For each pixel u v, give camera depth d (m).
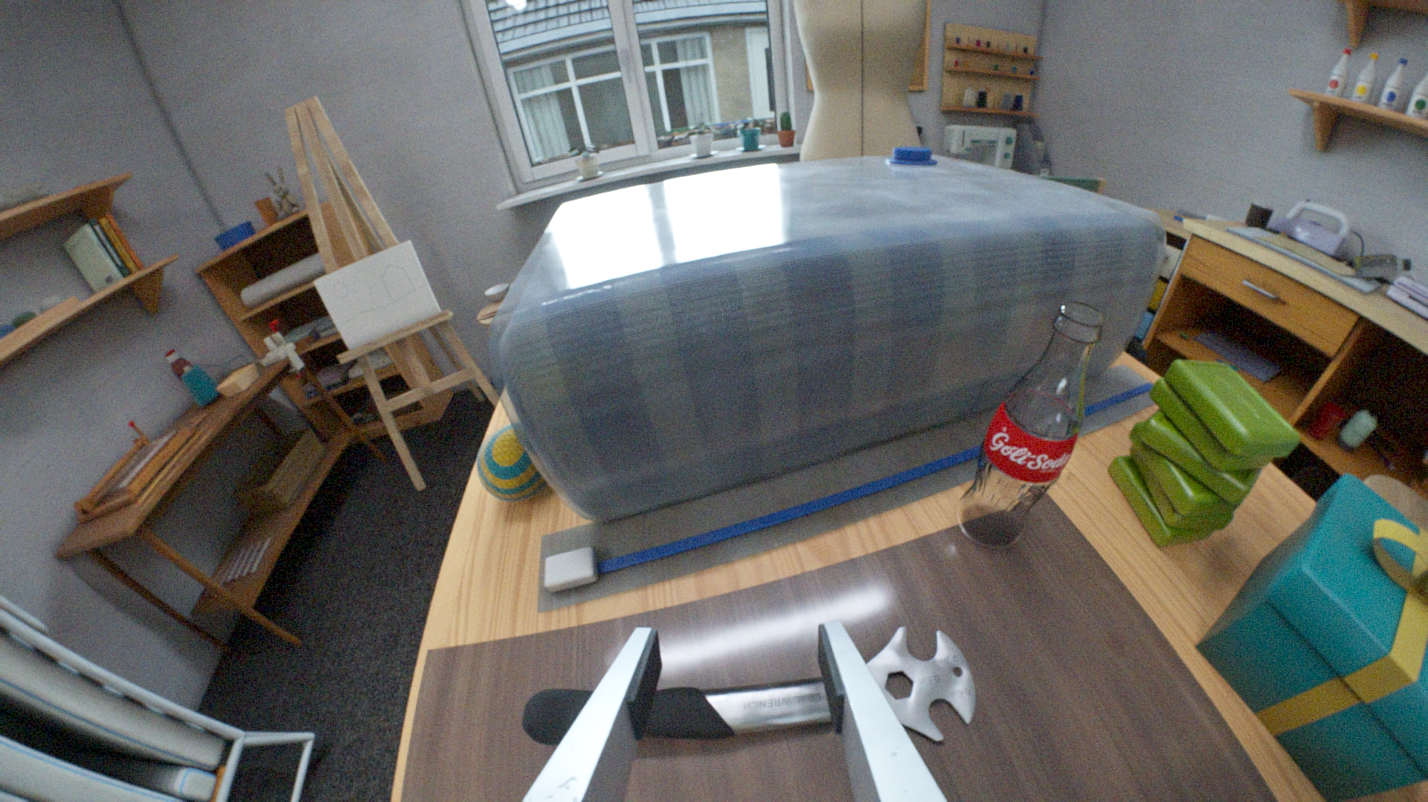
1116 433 0.334
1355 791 0.082
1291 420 0.760
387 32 1.059
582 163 1.531
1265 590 0.153
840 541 0.291
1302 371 0.936
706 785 0.182
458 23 1.134
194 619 0.924
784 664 0.228
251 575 1.015
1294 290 0.676
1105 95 1.393
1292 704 0.124
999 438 0.217
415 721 0.205
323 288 1.105
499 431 0.326
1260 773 0.122
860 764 0.076
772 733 0.199
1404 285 0.457
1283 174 0.830
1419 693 0.063
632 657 0.109
